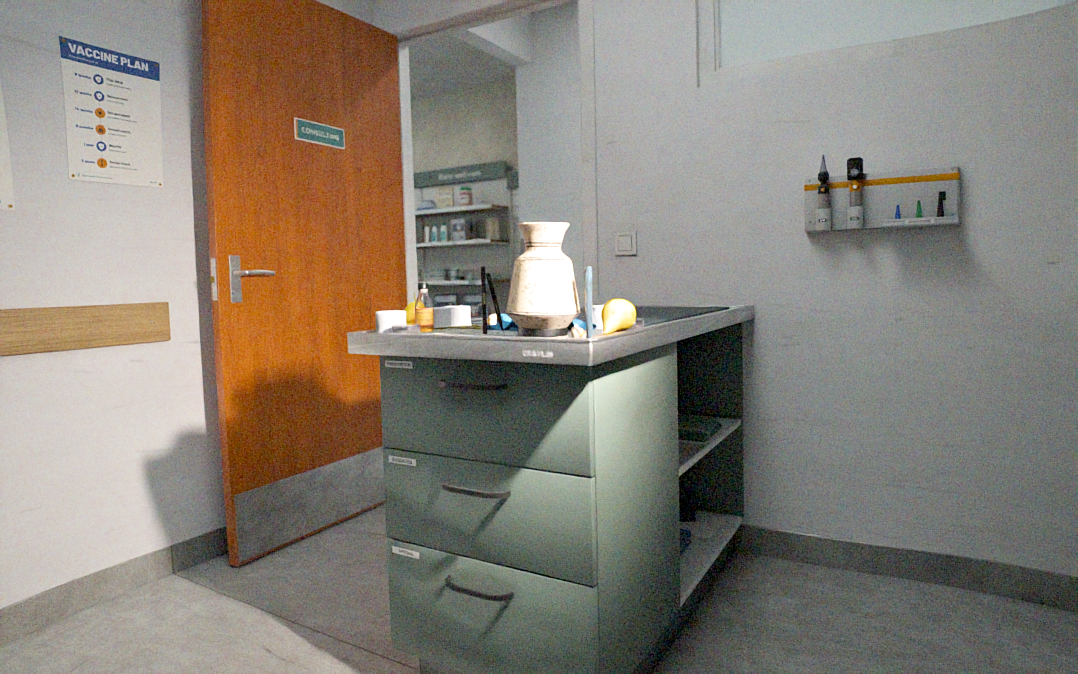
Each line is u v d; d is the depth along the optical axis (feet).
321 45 8.339
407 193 9.969
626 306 4.183
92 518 6.448
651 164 7.755
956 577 6.381
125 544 6.730
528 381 4.176
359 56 8.927
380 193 9.303
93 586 6.435
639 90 7.774
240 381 7.362
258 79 7.525
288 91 7.903
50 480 6.125
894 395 6.604
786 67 7.019
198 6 7.386
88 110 6.385
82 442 6.374
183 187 7.298
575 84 13.303
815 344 6.962
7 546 5.863
